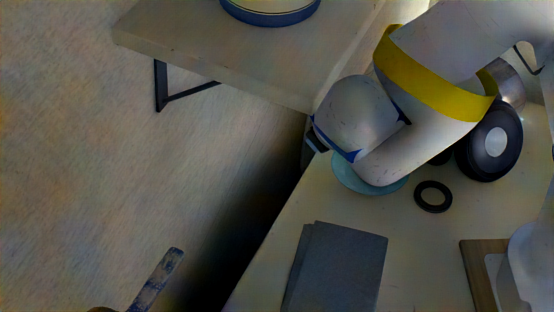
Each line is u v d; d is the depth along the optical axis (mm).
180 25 753
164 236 1035
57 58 683
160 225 1011
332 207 1196
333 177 1240
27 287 755
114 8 744
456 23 793
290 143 1466
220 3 779
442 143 837
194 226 1129
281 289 1084
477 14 781
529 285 1021
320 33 762
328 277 1094
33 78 659
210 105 1042
